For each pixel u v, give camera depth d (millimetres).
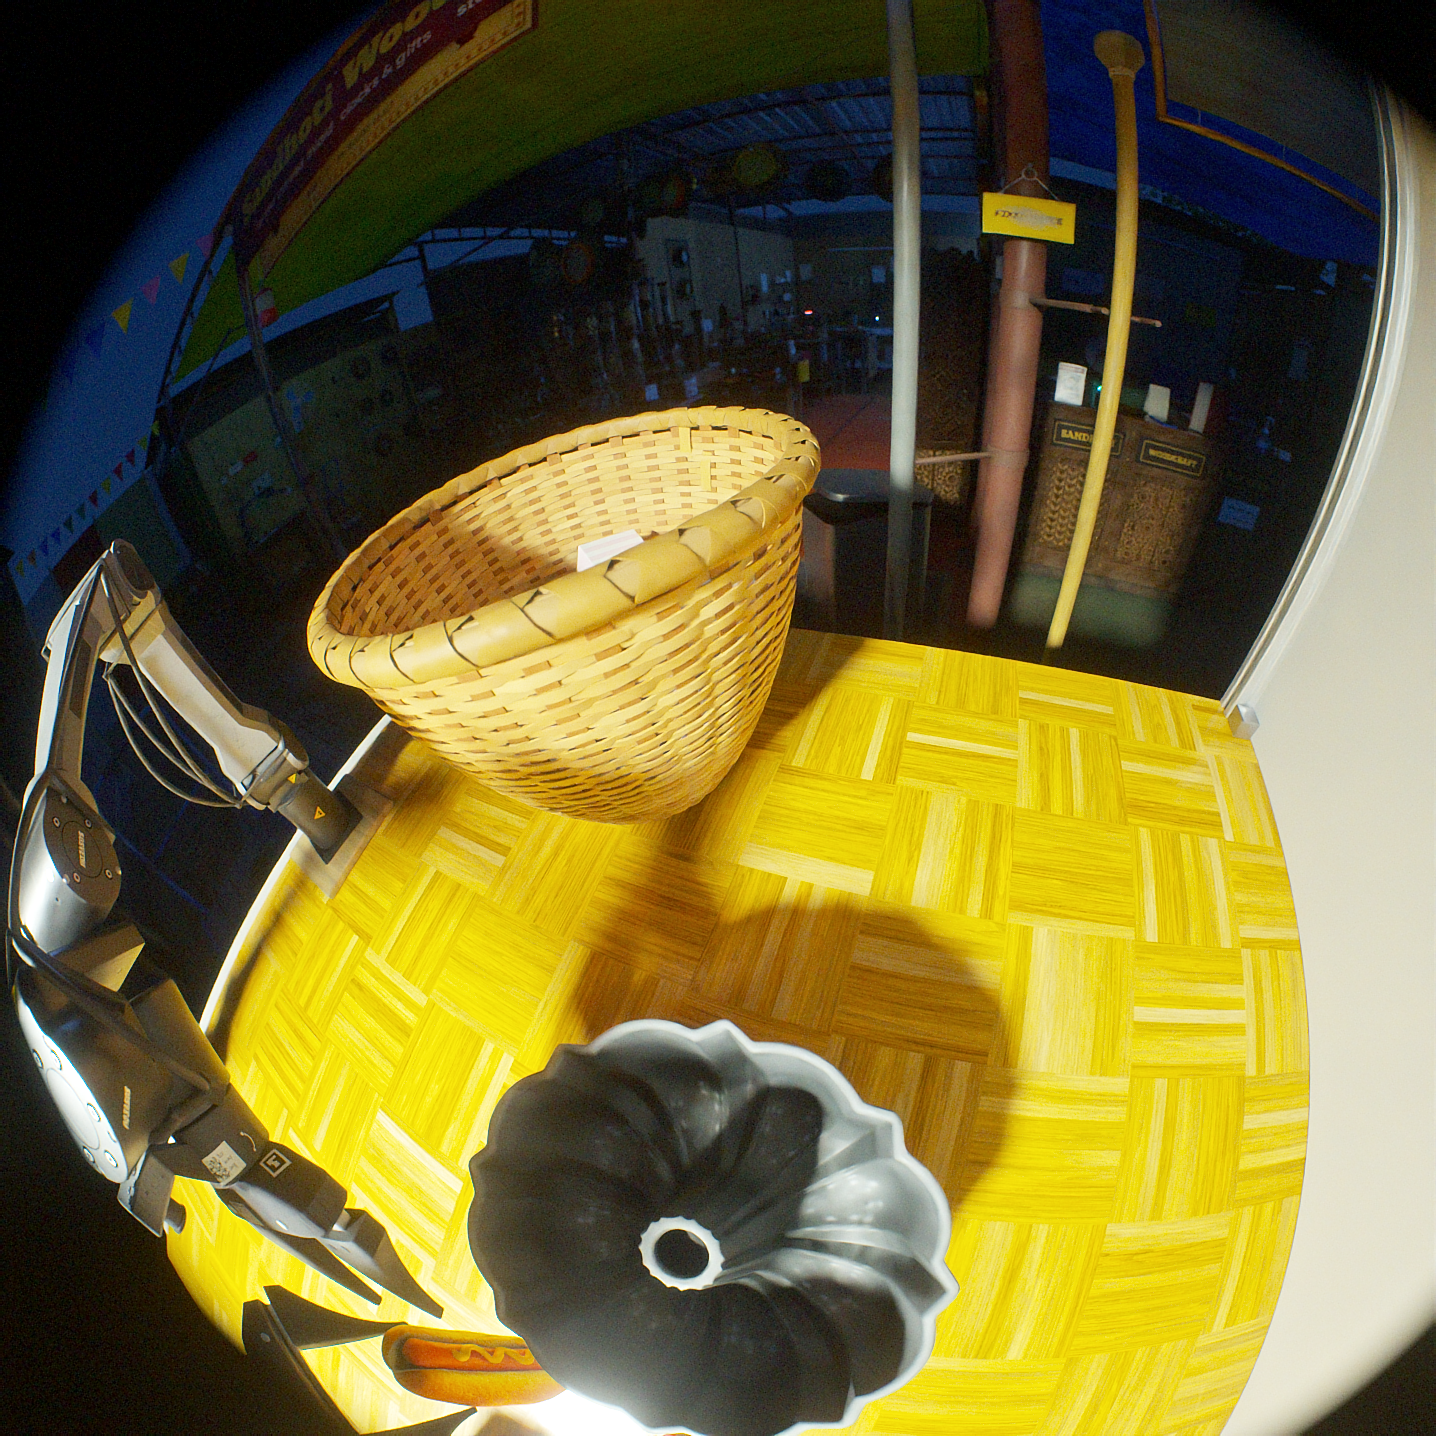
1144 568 2032
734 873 398
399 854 409
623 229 5855
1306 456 2859
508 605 172
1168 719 484
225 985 261
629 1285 171
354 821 420
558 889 389
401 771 488
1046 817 416
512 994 322
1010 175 511
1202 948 315
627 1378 96
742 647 286
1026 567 2258
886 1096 276
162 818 1380
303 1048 248
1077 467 1815
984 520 1091
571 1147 227
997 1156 239
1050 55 691
